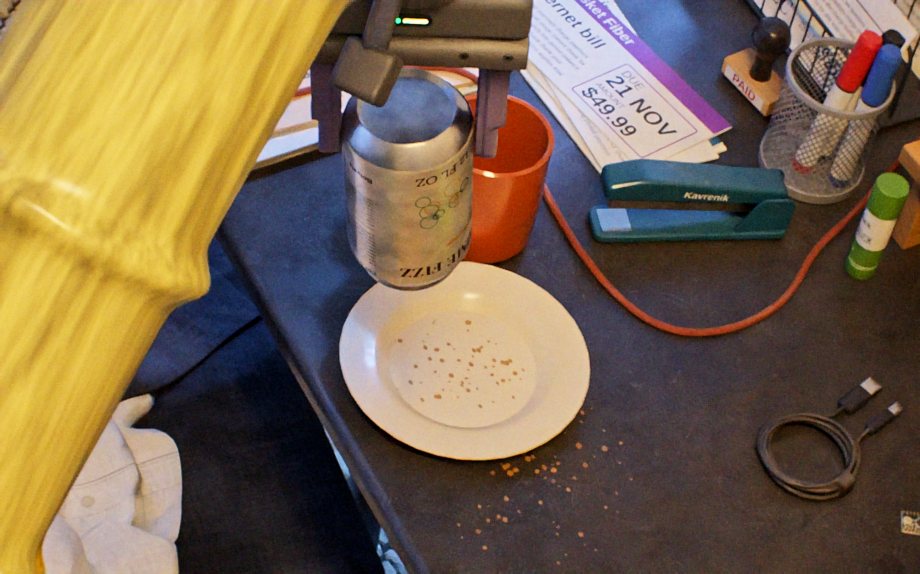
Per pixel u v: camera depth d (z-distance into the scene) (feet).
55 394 1.811
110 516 5.306
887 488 4.567
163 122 1.777
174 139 1.786
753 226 4.979
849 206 5.128
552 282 4.840
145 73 1.765
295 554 5.405
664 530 4.420
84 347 1.810
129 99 1.766
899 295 4.953
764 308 4.871
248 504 5.484
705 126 5.206
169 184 1.798
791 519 4.480
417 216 3.481
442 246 3.577
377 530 6.956
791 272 4.957
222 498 5.485
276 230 4.837
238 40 1.785
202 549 5.375
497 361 4.644
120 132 1.769
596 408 4.613
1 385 1.785
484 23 3.142
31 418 1.806
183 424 5.621
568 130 5.164
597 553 4.360
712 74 5.380
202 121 1.794
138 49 1.762
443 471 4.449
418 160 3.379
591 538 4.383
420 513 4.370
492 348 4.667
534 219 4.827
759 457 4.580
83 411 1.843
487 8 3.116
